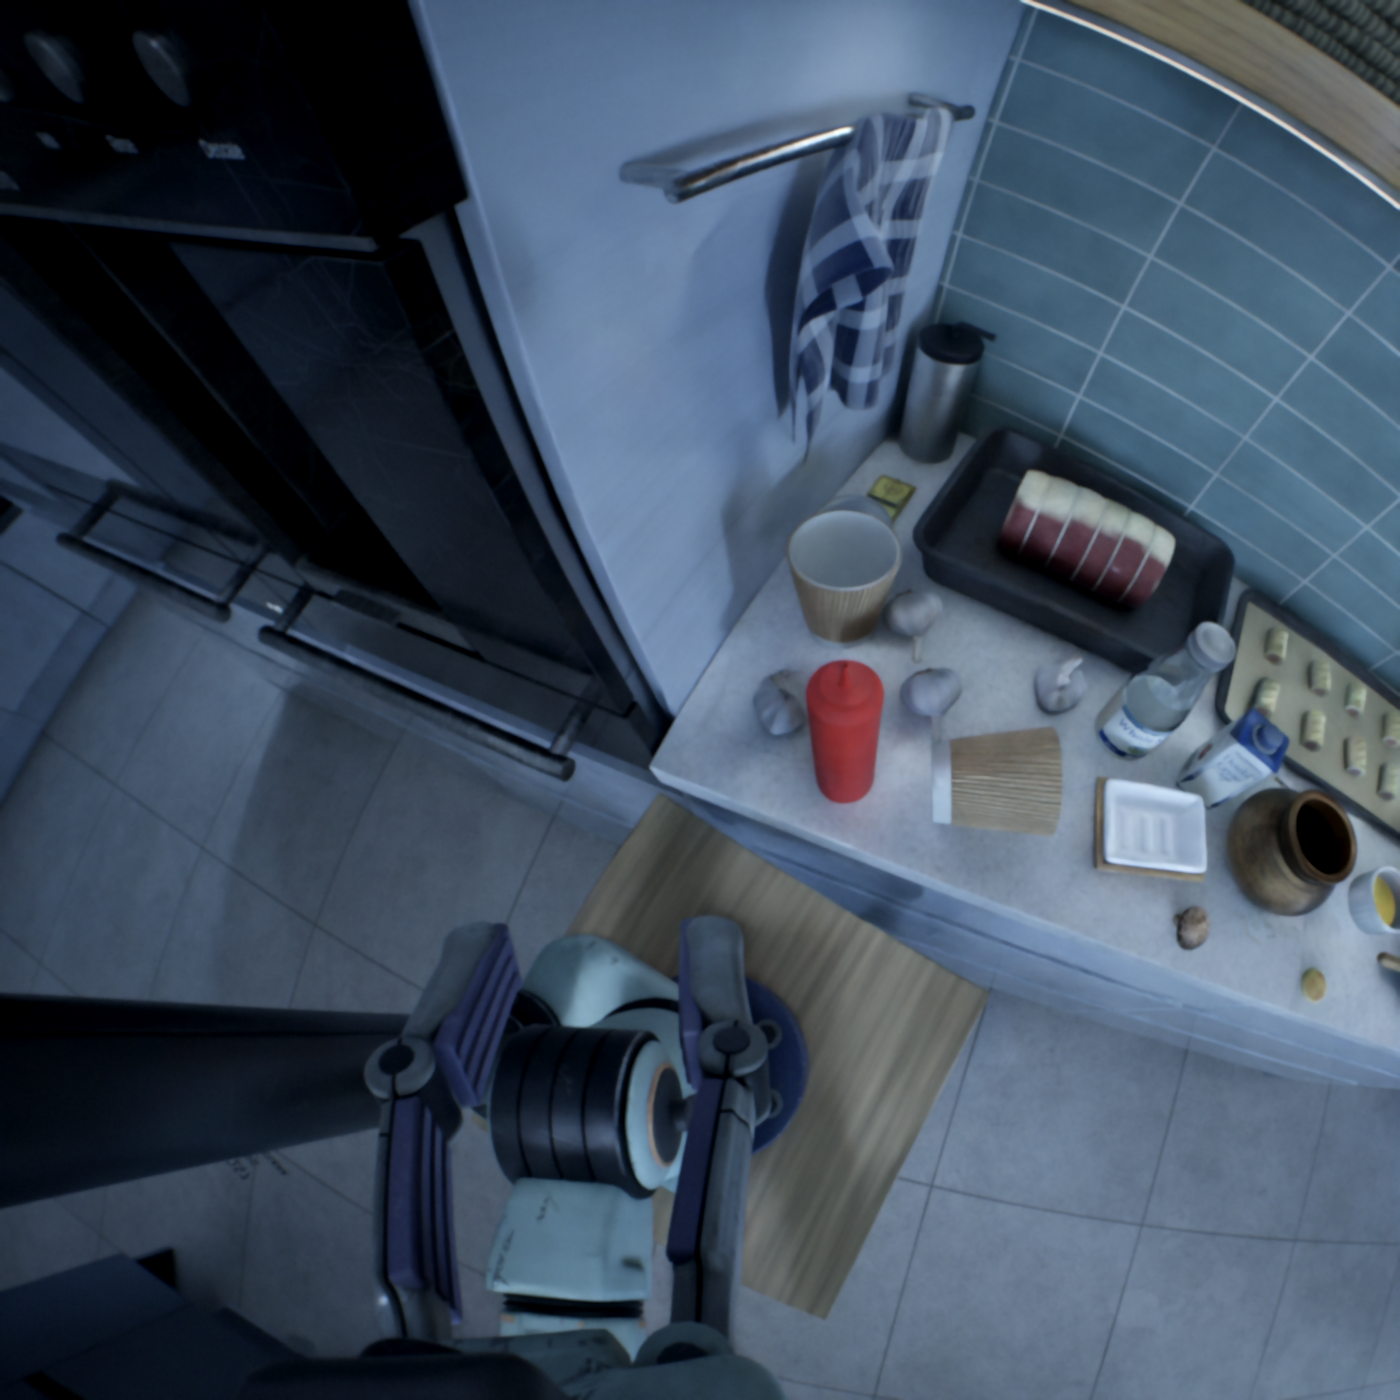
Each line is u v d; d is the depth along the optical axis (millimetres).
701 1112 71
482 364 115
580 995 285
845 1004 520
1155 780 642
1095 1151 1457
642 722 398
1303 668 784
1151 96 229
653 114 81
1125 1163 1483
